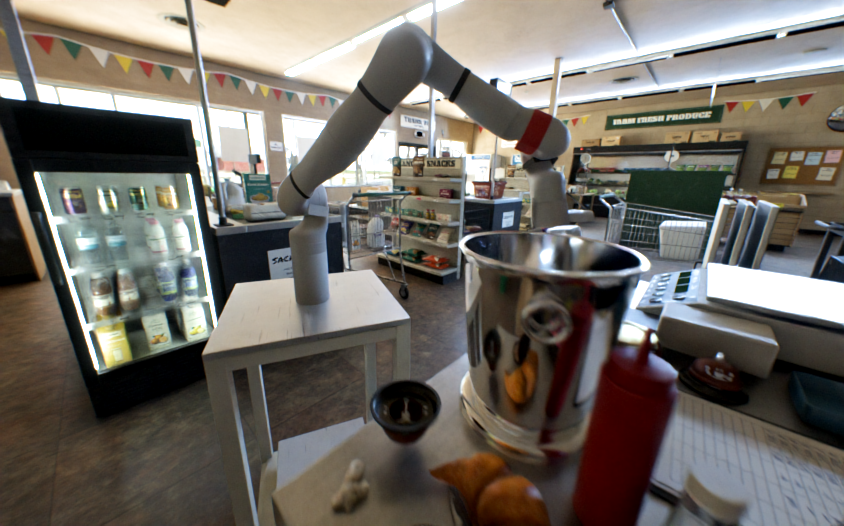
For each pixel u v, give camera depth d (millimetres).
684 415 418
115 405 1472
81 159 1261
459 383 480
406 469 339
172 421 1444
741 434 388
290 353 656
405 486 321
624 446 246
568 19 3977
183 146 1458
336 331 683
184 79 5617
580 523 290
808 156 6766
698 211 4455
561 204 601
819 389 468
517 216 4258
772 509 301
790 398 462
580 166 9834
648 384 231
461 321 2481
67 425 1409
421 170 3391
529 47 4874
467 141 12262
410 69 495
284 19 4136
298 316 745
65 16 4181
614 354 260
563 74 5979
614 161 9174
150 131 1364
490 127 576
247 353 621
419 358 1974
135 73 5147
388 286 3207
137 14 4084
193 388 1663
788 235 5036
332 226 2134
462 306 2762
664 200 4700
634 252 351
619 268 375
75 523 1024
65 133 1189
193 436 1365
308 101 7342
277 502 304
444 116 10938
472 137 12454
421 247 3775
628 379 239
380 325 723
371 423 400
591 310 287
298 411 1519
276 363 1892
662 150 7784
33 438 1339
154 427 1408
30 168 1145
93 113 1231
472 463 302
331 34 4560
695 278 759
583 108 9174
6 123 1087
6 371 1767
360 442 372
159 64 5334
